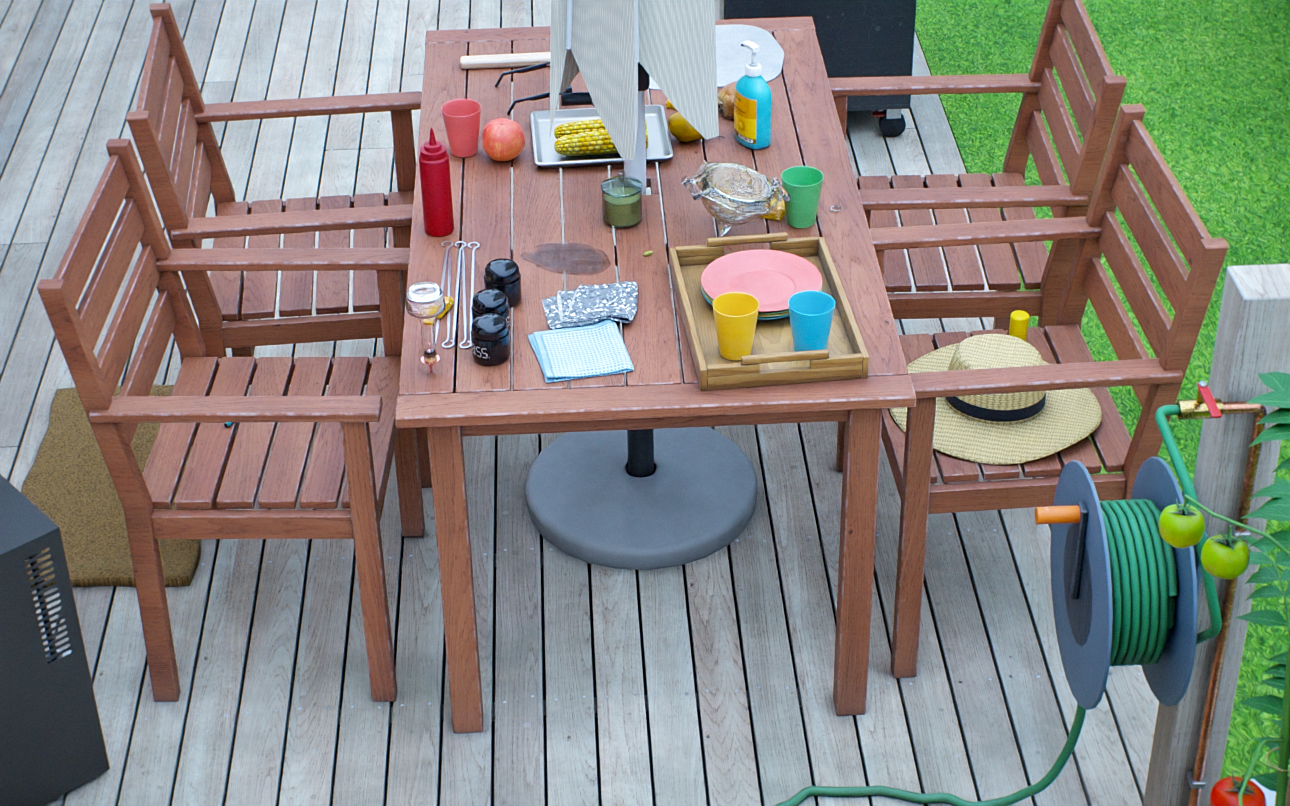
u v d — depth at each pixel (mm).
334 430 4009
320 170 5804
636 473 4495
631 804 3822
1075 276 4209
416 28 6533
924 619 4224
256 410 3681
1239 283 3027
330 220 4218
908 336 4243
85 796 3860
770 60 4587
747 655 4144
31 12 6676
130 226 3986
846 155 4235
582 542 4366
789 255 3837
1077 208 4272
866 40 5701
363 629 4226
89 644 4203
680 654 4151
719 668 4115
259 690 4085
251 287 4437
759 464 4657
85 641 4211
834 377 3578
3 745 3708
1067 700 4026
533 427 3619
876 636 4185
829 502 4542
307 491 3854
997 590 4294
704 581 4332
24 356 5060
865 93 4665
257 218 4230
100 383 3670
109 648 4192
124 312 3892
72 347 3620
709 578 4339
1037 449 3898
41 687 3711
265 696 4071
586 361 3631
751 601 4277
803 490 4577
